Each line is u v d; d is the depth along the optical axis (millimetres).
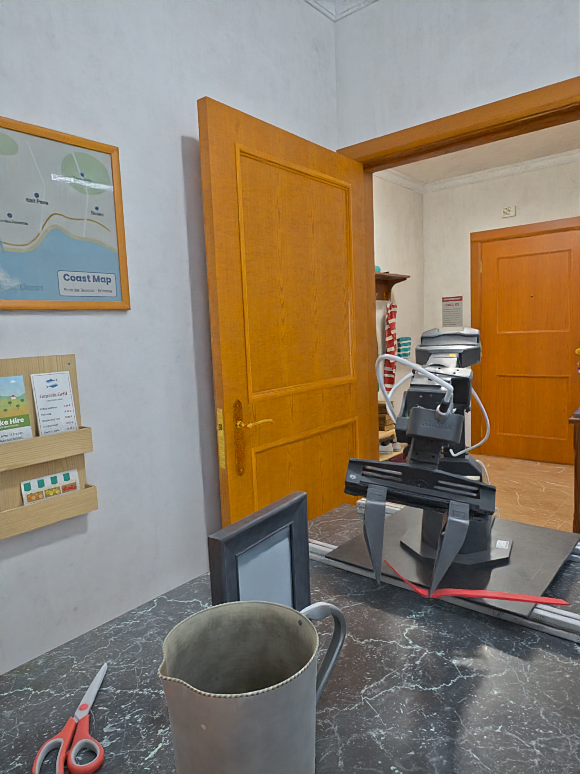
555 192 4518
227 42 1781
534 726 625
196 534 1764
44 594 1373
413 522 1186
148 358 1590
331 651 536
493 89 1863
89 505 1397
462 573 936
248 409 1706
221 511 1680
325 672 529
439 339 894
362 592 957
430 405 598
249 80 1867
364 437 2312
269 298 1780
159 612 918
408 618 866
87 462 1451
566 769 564
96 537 1481
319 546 1092
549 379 4730
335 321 2108
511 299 4860
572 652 760
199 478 1765
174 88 1622
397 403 5050
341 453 2181
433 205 5220
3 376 1266
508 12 1804
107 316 1480
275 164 1770
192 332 1716
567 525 3347
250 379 1698
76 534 1435
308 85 2122
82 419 1435
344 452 2199
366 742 612
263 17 1908
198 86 1693
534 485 4176
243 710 403
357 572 1027
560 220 4504
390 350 4698
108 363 1488
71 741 633
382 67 2120
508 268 4845
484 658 755
